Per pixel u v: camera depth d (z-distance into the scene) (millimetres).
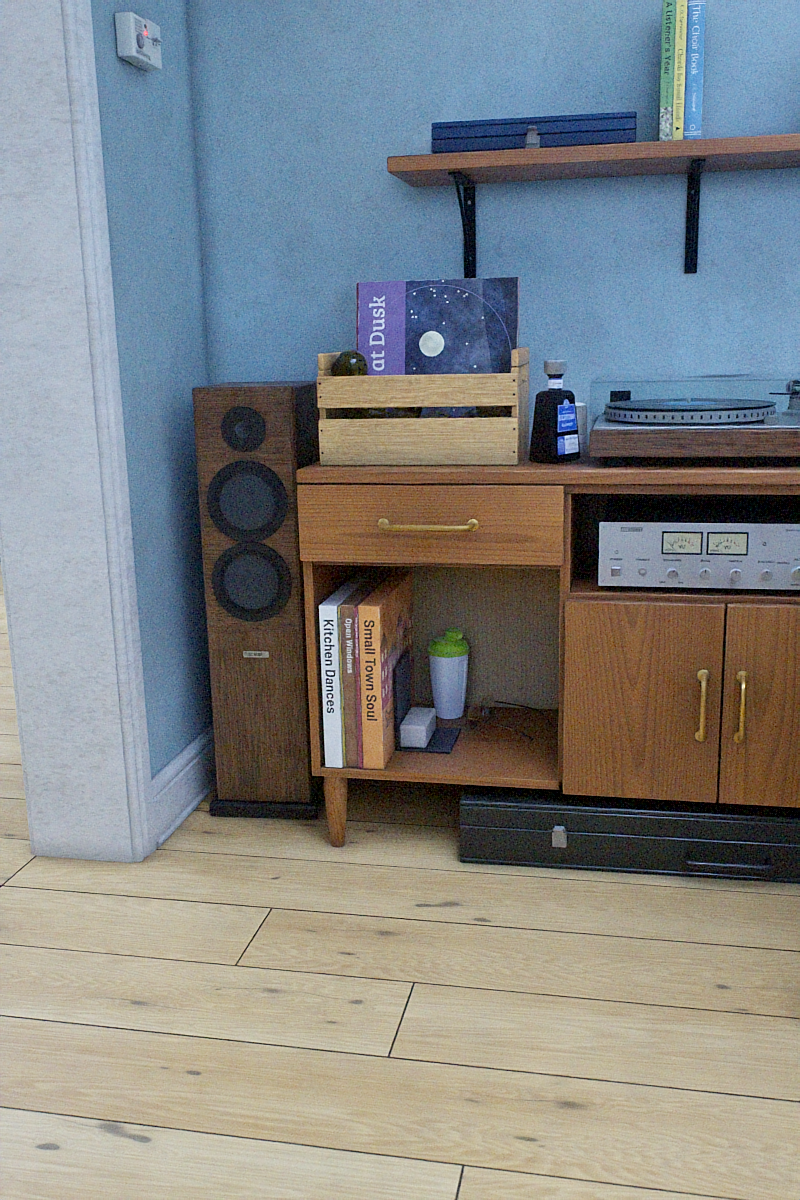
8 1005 1726
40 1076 1557
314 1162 1383
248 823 2351
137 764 2164
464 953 1840
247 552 2248
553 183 2279
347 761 2185
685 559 1966
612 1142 1405
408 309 2249
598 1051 1582
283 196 2393
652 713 2007
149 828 2211
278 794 2370
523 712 2475
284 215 2402
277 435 2191
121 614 2079
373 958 1832
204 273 2465
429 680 2536
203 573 2510
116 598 2067
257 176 2394
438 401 2022
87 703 2123
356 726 2164
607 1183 1339
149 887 2086
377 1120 1454
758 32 2144
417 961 1820
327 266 2408
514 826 2116
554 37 2217
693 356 2301
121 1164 1387
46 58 1861
